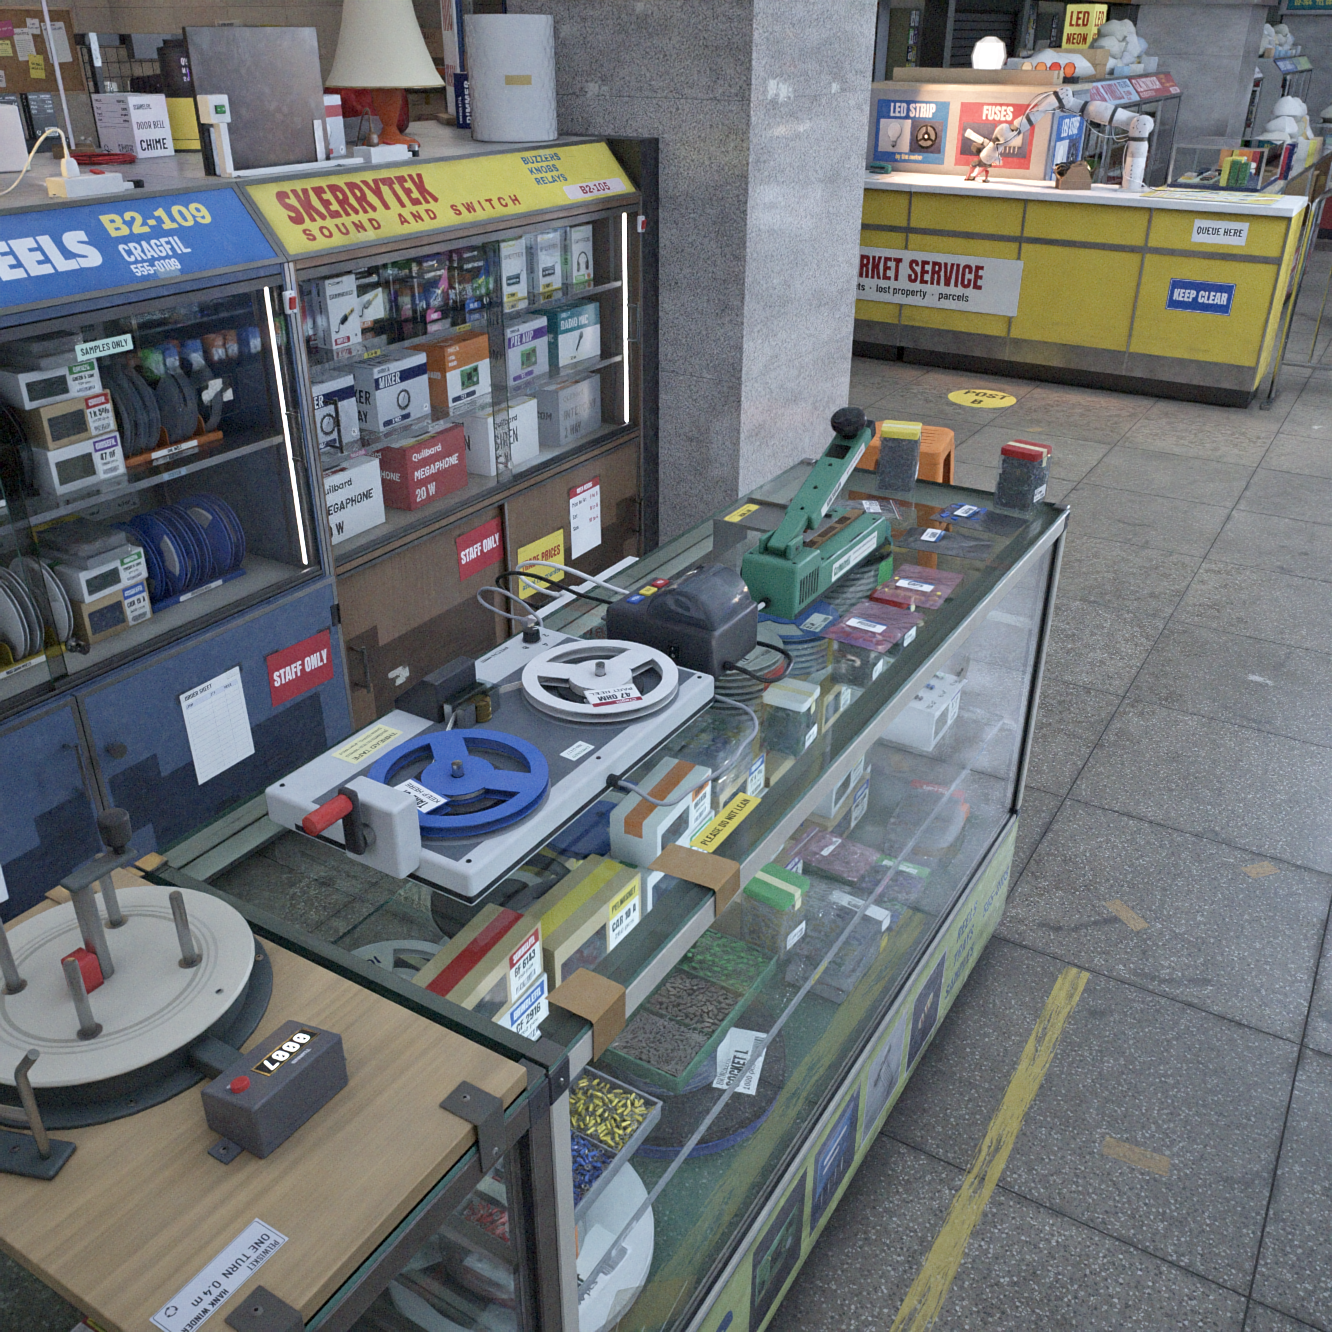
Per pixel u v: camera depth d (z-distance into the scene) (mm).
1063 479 5128
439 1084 916
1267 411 6049
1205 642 3768
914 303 6700
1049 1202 1968
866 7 3669
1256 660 3661
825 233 3808
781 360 3762
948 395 6295
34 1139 861
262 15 8873
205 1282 771
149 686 2356
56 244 2075
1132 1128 2101
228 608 2505
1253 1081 2196
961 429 5764
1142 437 5658
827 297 3935
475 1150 893
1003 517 2033
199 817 2546
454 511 3038
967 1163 2035
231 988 955
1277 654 3696
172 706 2415
